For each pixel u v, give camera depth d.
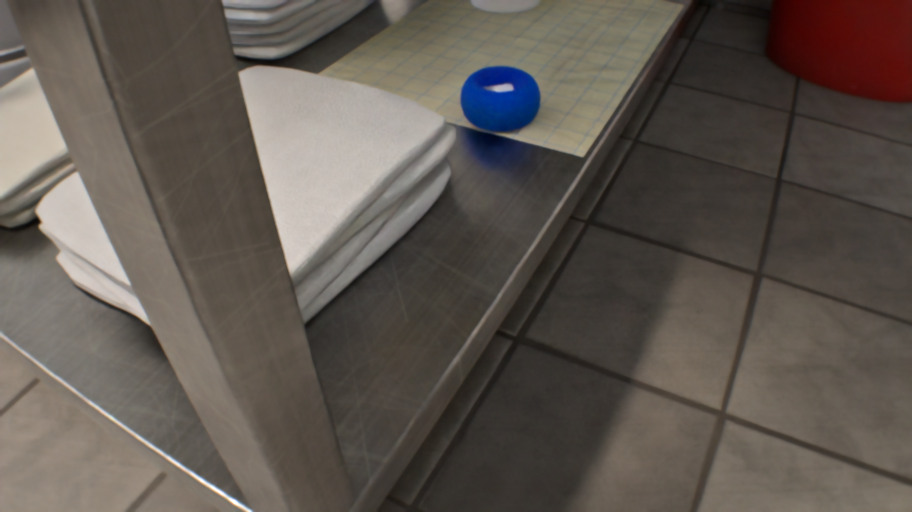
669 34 0.700
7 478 0.527
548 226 0.456
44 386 0.609
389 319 0.393
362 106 0.488
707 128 0.915
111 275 0.366
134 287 0.185
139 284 0.181
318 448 0.252
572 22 0.729
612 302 0.664
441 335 0.382
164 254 0.159
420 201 0.461
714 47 1.129
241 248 0.176
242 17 0.656
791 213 0.759
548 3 0.778
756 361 0.592
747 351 0.602
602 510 0.491
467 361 0.383
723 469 0.509
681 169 0.838
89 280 0.418
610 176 0.832
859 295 0.647
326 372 0.364
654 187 0.811
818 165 0.835
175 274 0.162
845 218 0.747
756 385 0.571
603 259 0.714
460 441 0.549
